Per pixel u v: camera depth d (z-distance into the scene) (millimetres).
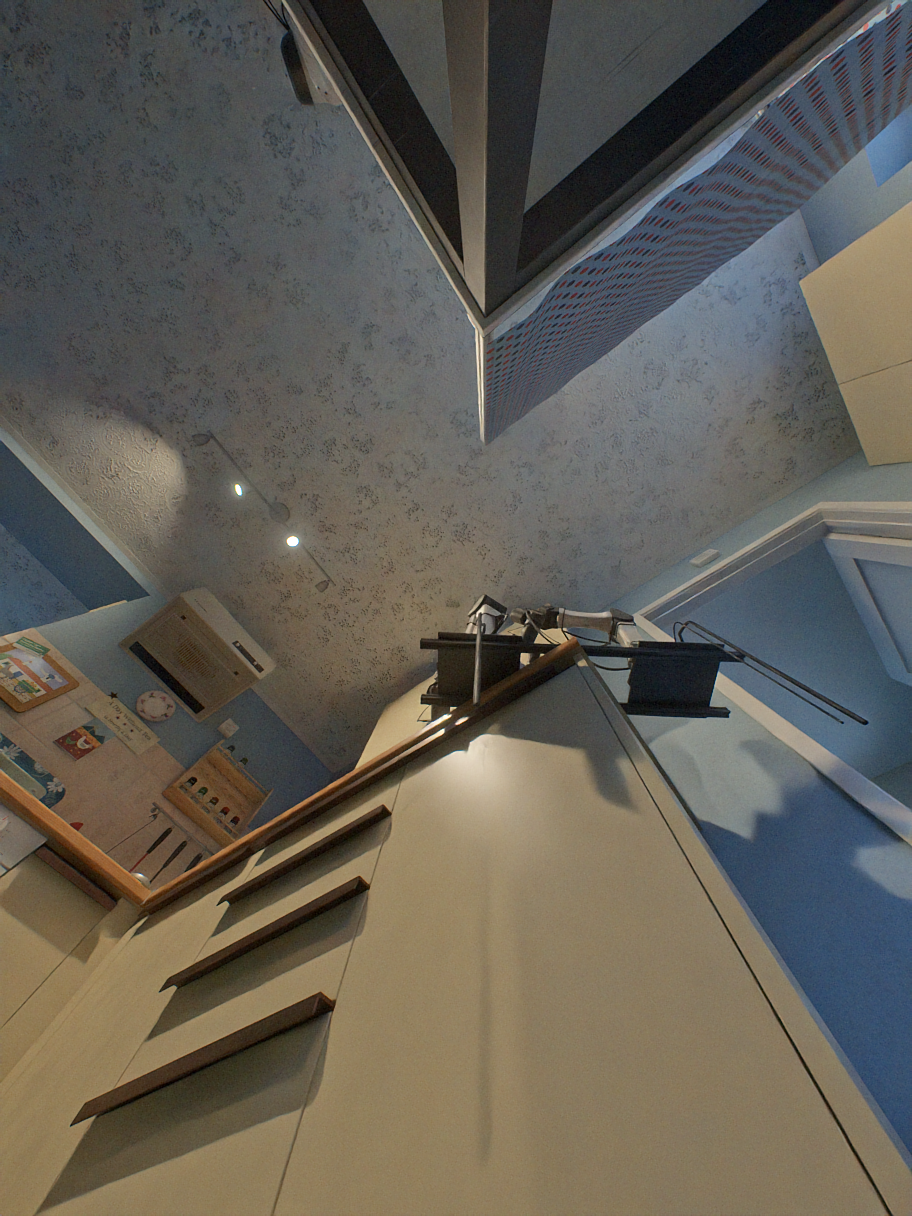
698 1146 219
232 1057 467
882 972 595
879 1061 534
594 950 331
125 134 1748
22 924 879
